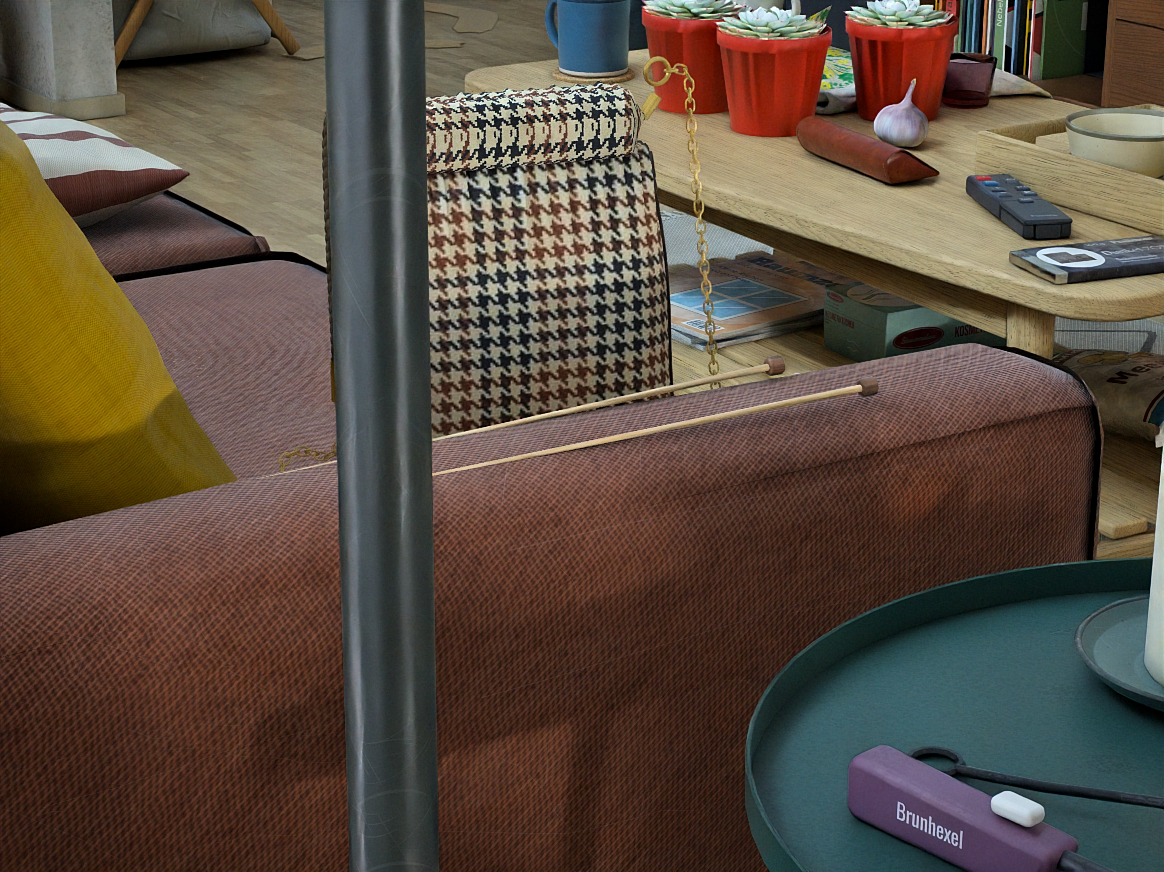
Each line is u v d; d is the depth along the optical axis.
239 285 2.109
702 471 1.237
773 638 1.271
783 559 1.263
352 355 0.573
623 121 1.568
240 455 1.721
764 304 2.886
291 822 1.140
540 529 1.186
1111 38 3.837
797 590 1.272
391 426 0.577
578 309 1.574
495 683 1.181
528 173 1.554
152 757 1.093
